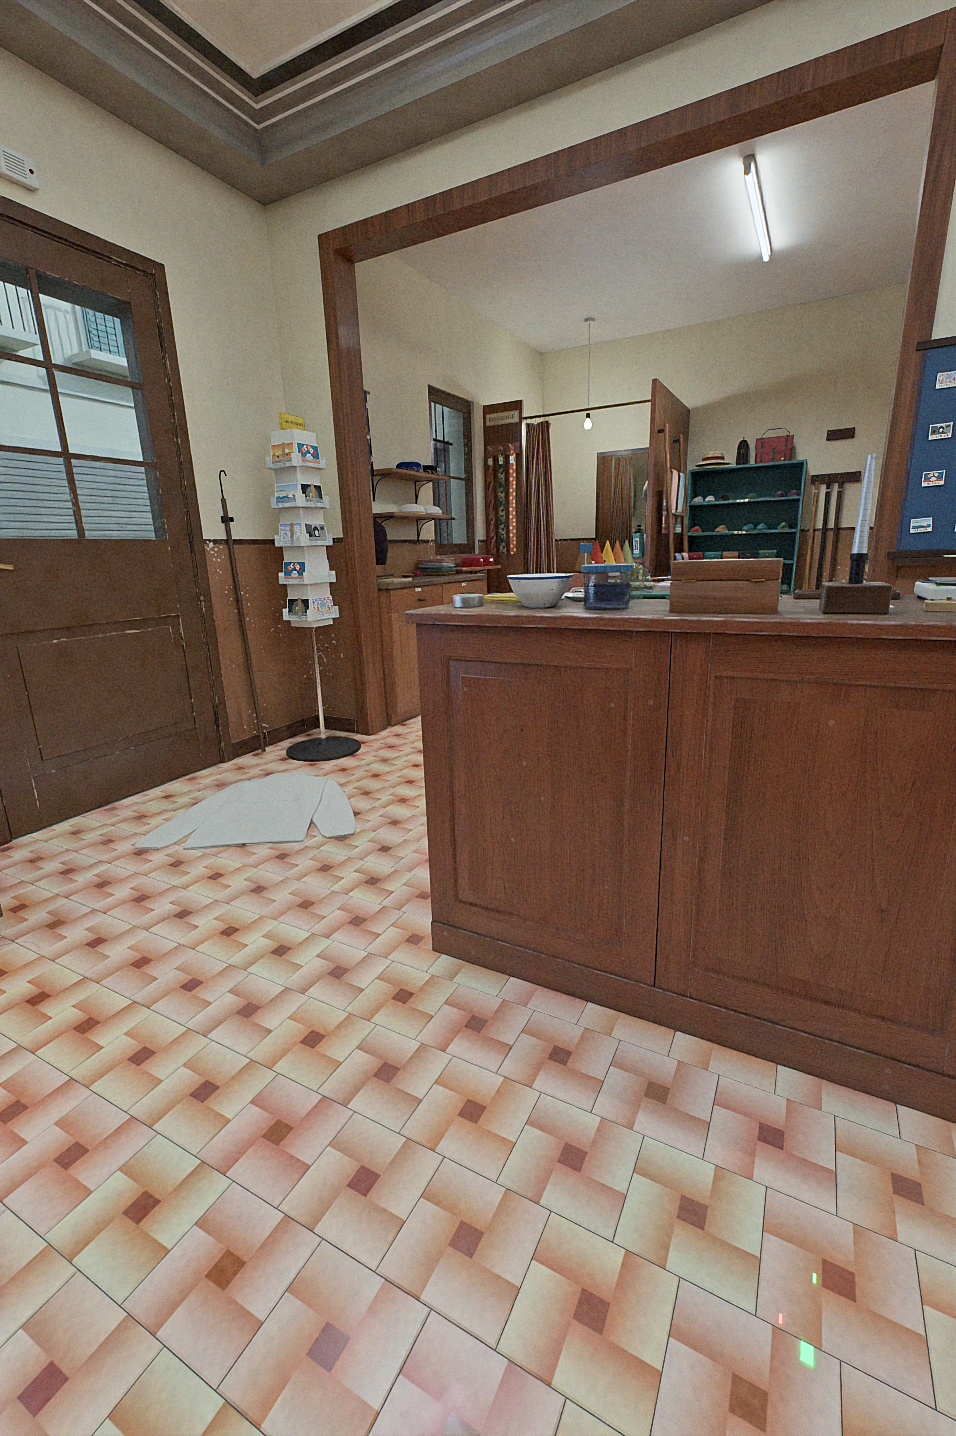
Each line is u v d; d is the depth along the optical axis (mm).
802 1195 1016
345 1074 1273
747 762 1159
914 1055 1142
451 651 1409
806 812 1131
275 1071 1290
